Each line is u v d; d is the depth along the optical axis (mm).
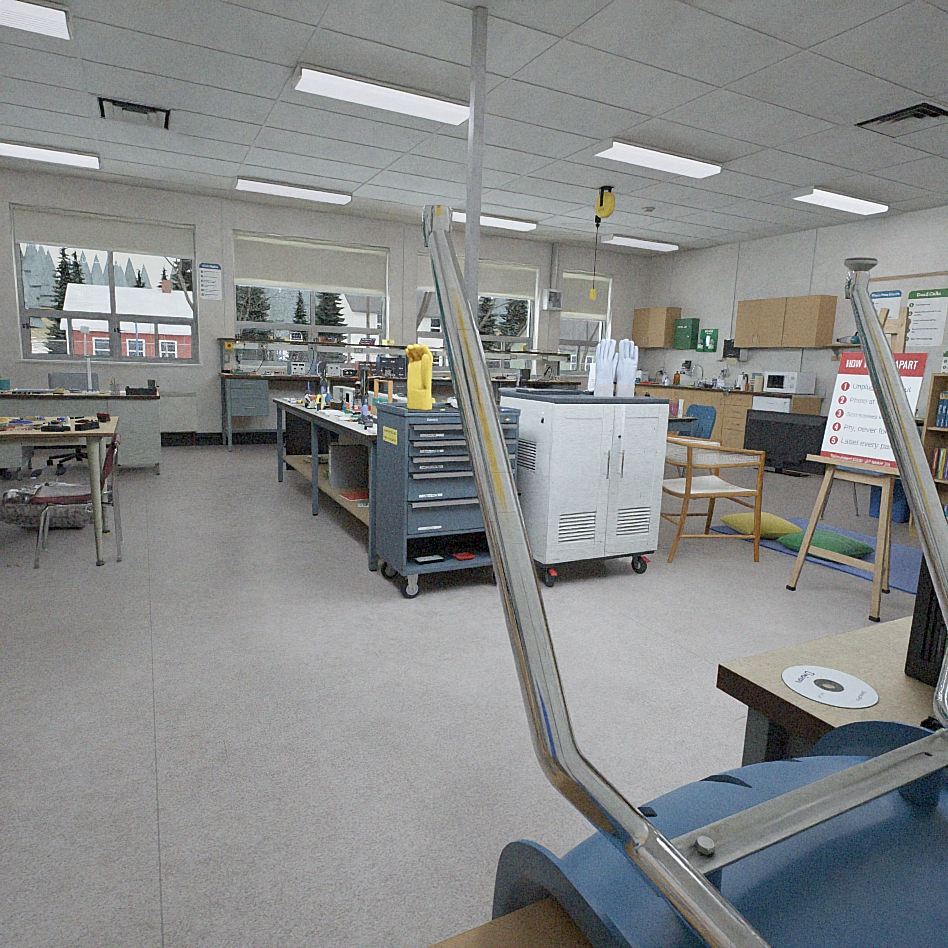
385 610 3033
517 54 3834
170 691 2244
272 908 1383
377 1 3319
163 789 1744
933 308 6973
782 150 5320
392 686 2335
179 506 4888
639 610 3152
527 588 381
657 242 9306
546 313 10002
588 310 10450
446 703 2234
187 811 1664
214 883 1443
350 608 3041
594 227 8576
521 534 390
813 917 398
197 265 7708
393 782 1808
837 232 7889
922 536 589
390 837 1601
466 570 3653
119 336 7581
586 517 3415
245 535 4183
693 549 4250
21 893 1397
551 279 9850
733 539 4539
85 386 6555
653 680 2453
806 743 903
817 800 449
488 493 394
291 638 2697
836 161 5544
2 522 4272
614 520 3494
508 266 9677
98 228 7273
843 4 3185
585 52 3779
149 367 7656
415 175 6436
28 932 1305
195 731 2014
